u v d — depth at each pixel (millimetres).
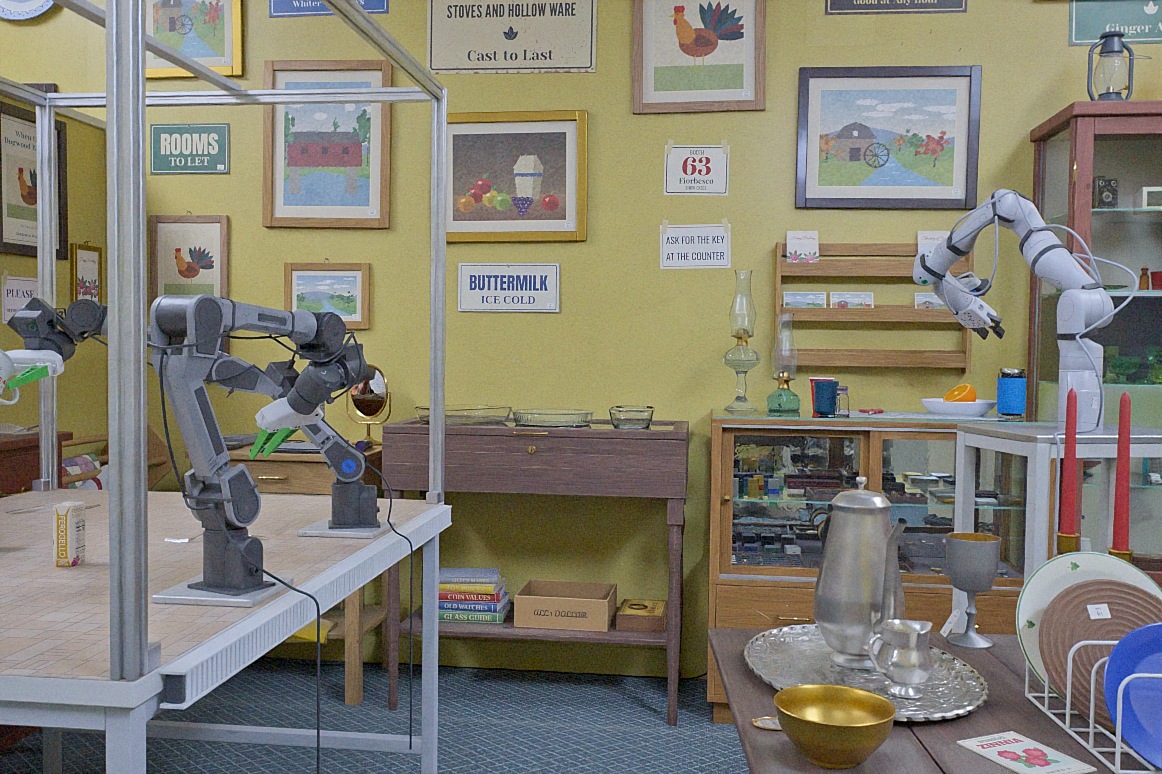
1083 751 1155
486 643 3722
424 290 3711
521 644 3707
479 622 3368
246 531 1551
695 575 3634
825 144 3515
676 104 3557
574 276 3644
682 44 3559
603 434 3160
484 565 3724
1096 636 1254
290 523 2157
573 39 3609
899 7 3474
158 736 2562
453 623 3359
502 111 3652
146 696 1177
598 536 3670
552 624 3310
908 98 3477
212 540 1524
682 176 3584
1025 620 1307
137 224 1150
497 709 3313
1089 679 1227
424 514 2307
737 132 3557
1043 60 3428
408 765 2867
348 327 3733
